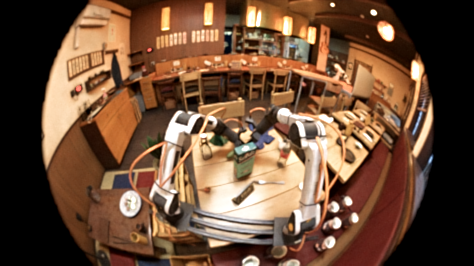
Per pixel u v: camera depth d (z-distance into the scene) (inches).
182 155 60.01
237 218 16.90
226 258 17.36
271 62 133.68
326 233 18.98
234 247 30.50
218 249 29.49
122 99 57.70
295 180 23.52
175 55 103.39
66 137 14.57
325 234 19.32
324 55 141.56
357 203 23.63
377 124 47.91
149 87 91.57
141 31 71.75
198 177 23.68
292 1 67.26
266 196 20.94
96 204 19.02
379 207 13.69
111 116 45.19
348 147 31.40
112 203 23.32
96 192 21.17
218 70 104.49
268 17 104.31
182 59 103.05
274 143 32.76
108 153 41.98
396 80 60.06
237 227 15.61
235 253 18.50
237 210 18.72
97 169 37.28
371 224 11.09
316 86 146.83
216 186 22.41
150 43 84.64
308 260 14.65
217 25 98.25
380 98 74.93
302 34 125.64
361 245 7.65
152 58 95.00
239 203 19.39
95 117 30.93
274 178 24.15
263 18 104.25
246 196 20.45
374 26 30.29
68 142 15.90
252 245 20.18
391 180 16.89
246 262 16.49
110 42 41.50
